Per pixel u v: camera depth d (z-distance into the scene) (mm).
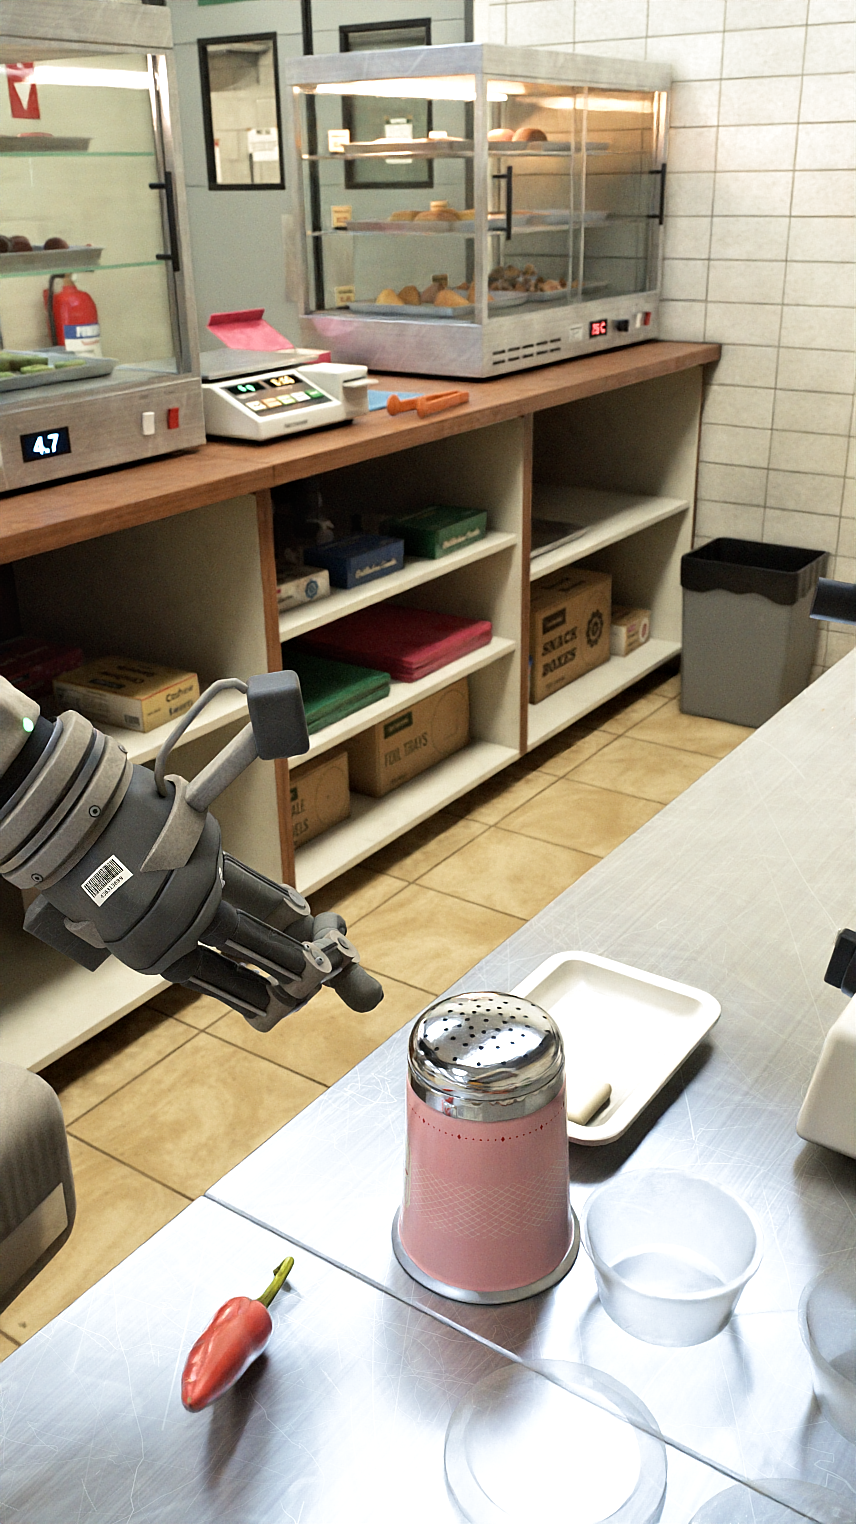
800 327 3259
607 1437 481
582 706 3304
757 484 3460
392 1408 494
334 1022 2264
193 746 2438
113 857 439
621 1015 713
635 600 3762
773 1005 726
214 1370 471
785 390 3333
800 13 3018
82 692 2181
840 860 876
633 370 3021
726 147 3212
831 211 3126
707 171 3257
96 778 438
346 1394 500
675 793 3065
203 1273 556
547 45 3376
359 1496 462
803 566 3406
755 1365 509
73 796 433
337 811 2713
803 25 3023
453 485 2912
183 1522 454
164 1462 475
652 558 3686
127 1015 2294
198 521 2231
